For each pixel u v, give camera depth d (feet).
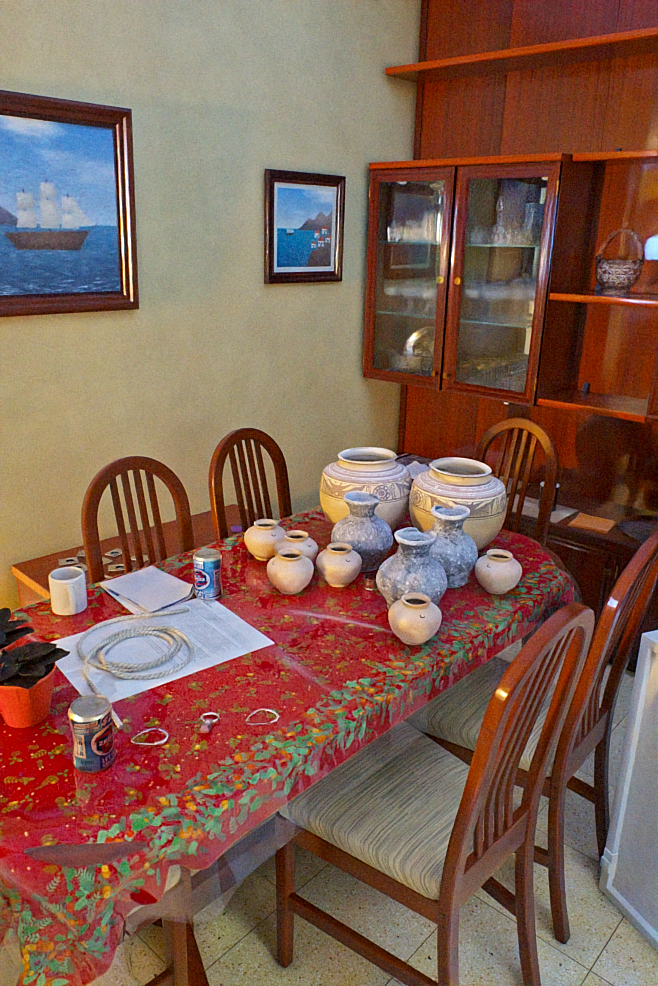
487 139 11.010
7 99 7.376
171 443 9.934
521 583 6.681
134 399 9.383
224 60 9.143
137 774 4.228
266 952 6.006
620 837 6.430
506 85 10.649
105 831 3.810
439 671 5.390
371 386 12.484
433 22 11.156
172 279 9.357
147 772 4.250
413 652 5.534
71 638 5.612
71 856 3.683
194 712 4.789
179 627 5.802
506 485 8.864
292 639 5.674
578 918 6.373
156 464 7.064
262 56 9.504
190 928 5.730
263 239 10.197
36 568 8.542
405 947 6.076
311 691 5.033
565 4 9.898
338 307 11.506
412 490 7.173
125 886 3.750
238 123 9.490
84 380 8.851
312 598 6.318
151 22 8.396
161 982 4.987
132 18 8.236
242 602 6.222
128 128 8.307
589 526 9.965
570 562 10.105
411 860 4.915
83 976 3.798
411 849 4.992
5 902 3.842
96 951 3.728
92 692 4.966
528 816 5.309
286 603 6.222
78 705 4.220
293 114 10.054
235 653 5.462
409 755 5.882
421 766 5.763
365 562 6.759
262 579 6.642
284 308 10.750
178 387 9.801
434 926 6.266
